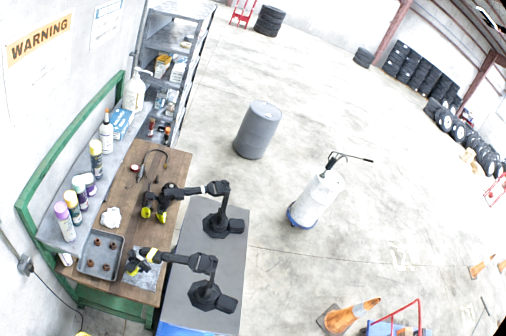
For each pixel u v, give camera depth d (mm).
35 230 911
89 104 1343
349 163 4779
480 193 7080
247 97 5253
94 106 1381
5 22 437
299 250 2997
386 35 13238
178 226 2714
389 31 12949
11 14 447
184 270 1553
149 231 1592
